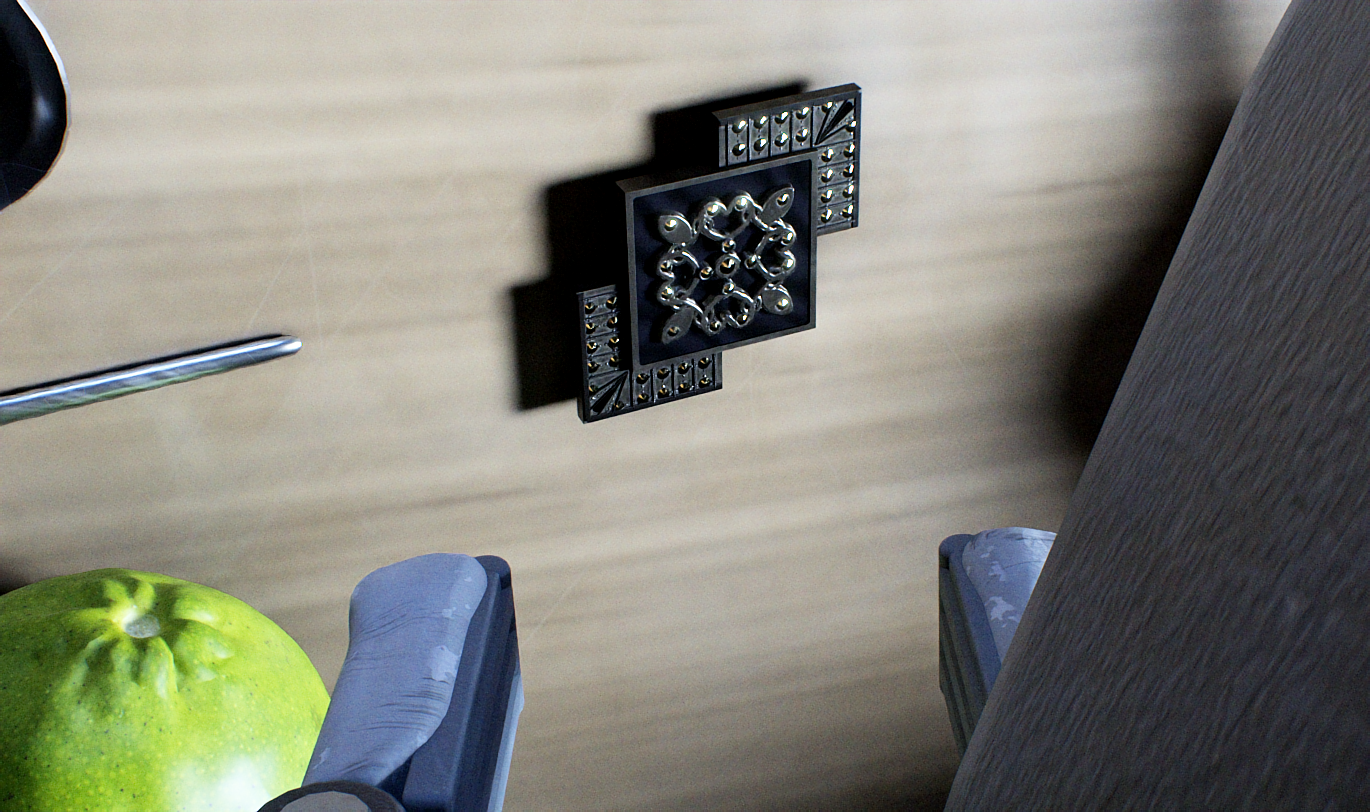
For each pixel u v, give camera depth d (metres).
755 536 0.300
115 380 0.243
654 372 0.271
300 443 0.261
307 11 0.233
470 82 0.245
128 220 0.236
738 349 0.282
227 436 0.256
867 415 0.298
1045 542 0.178
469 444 0.271
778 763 0.326
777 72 0.262
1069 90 0.283
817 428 0.295
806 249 0.270
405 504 0.272
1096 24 0.279
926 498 0.311
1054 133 0.286
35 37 0.214
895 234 0.283
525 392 0.271
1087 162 0.291
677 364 0.272
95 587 0.229
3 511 0.248
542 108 0.251
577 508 0.284
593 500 0.285
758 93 0.263
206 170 0.237
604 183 0.260
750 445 0.291
